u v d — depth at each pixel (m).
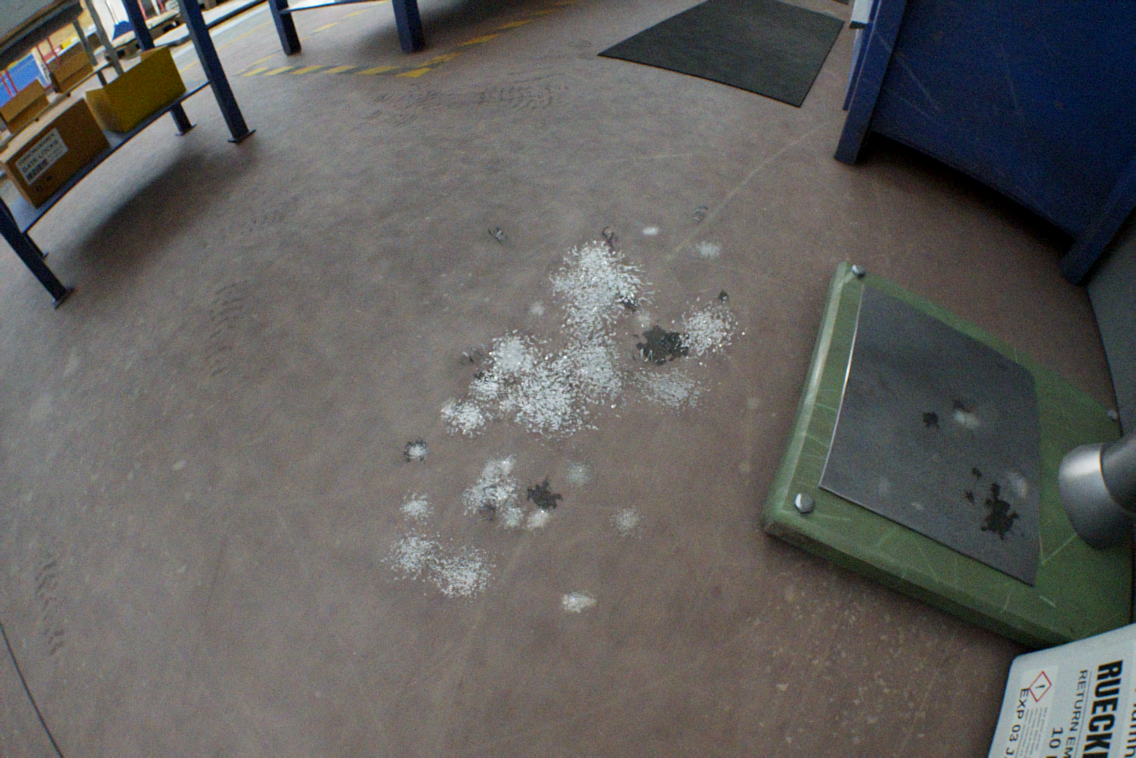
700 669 0.423
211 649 0.423
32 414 0.607
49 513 0.499
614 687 0.418
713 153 0.902
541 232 0.765
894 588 0.437
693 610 0.456
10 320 0.783
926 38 0.619
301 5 1.350
